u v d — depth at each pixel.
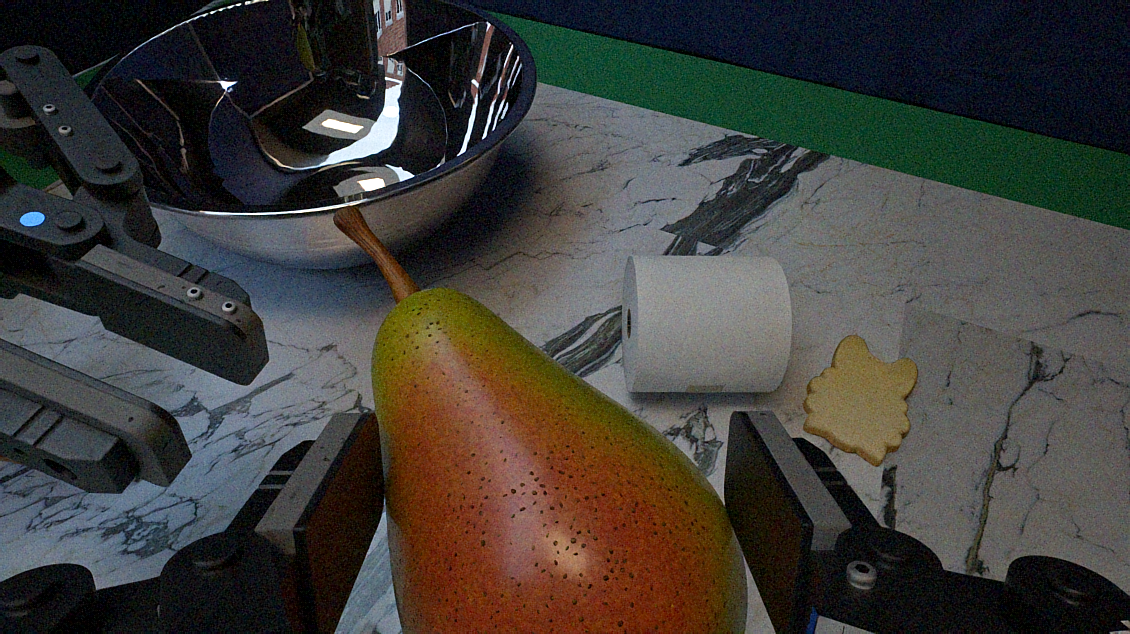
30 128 0.163
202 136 0.489
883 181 0.543
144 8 0.683
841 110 0.621
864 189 0.535
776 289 0.347
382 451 0.130
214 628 0.069
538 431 0.116
